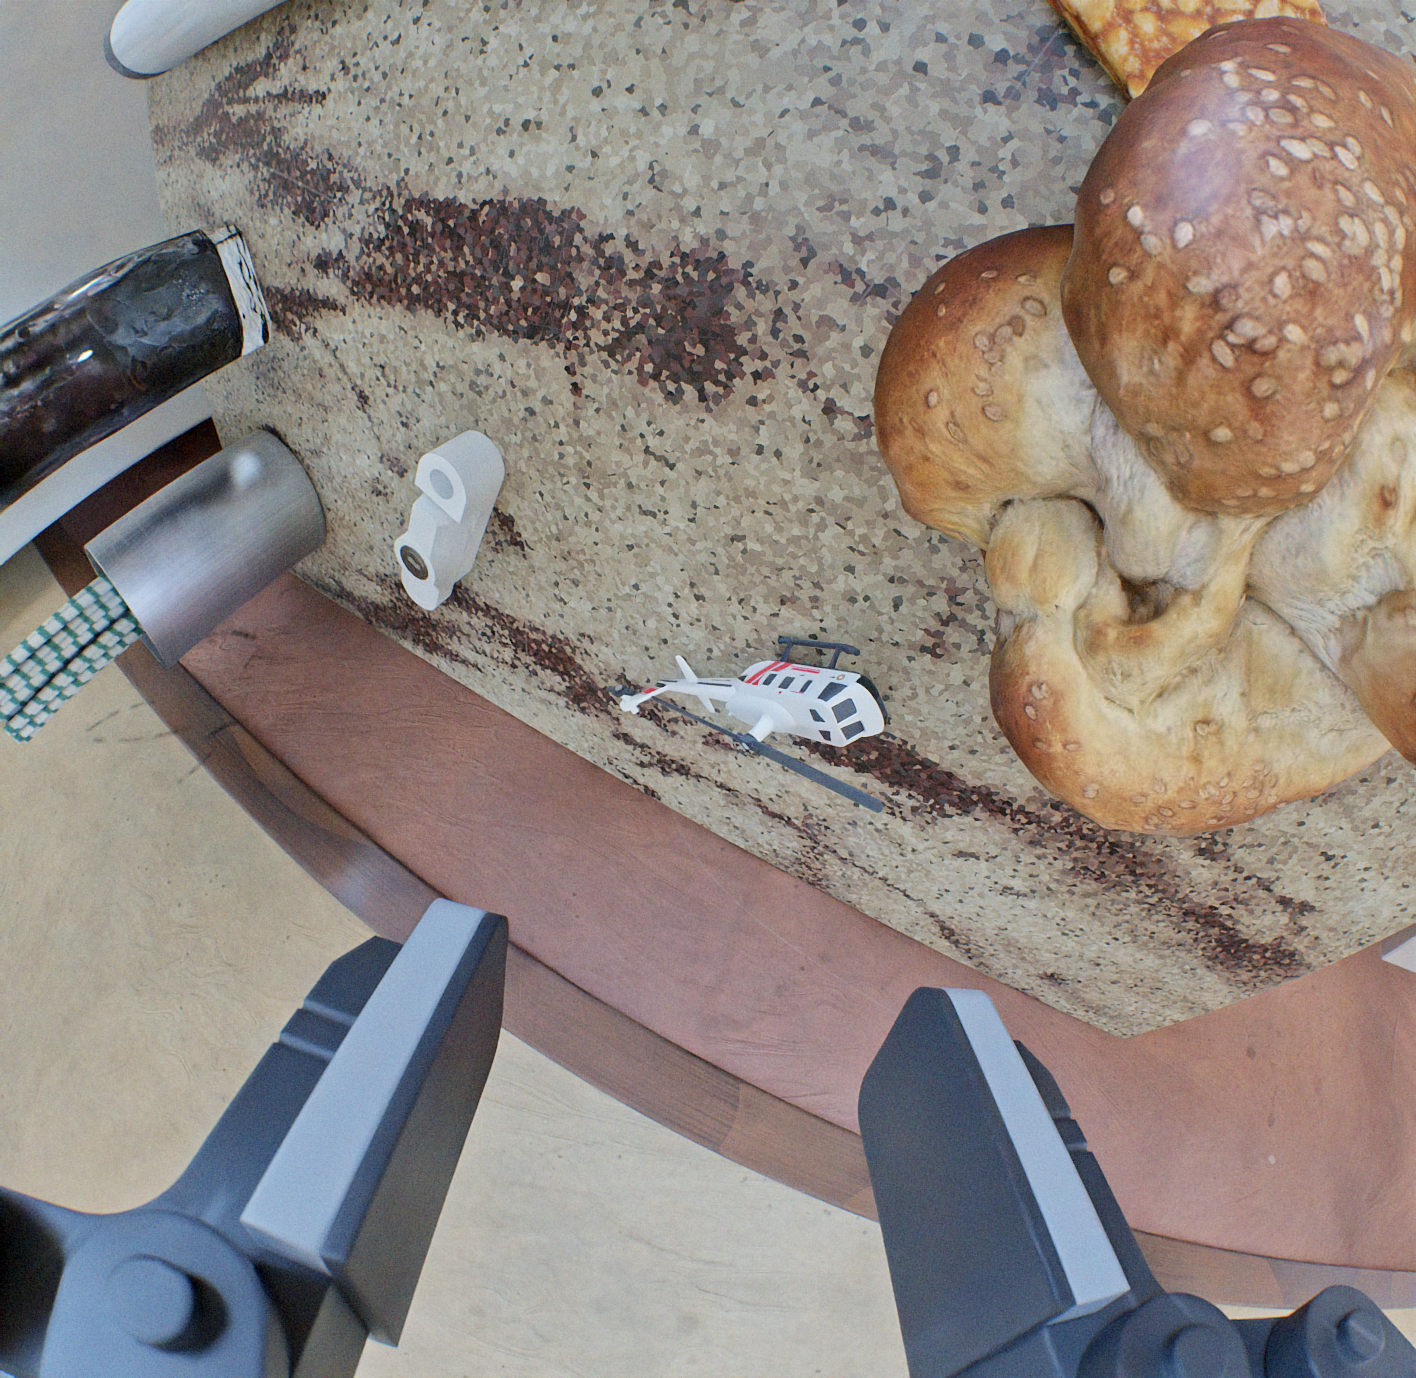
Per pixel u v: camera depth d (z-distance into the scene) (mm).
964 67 66
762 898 294
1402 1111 220
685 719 250
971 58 64
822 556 164
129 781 260
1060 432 75
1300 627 67
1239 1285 161
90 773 255
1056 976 248
